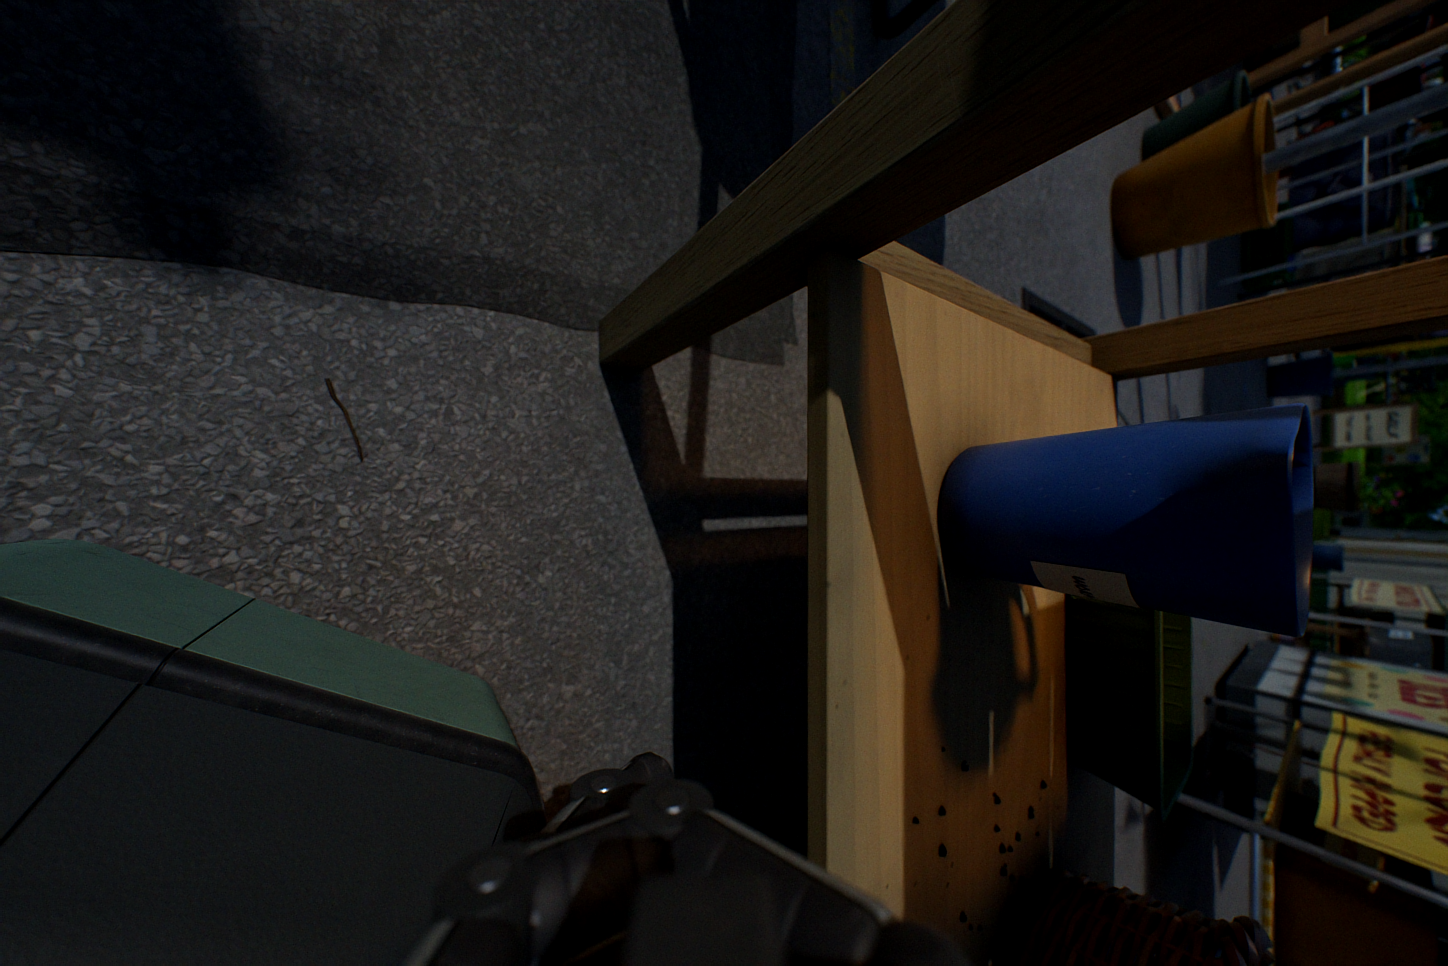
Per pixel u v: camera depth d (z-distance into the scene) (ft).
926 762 0.911
